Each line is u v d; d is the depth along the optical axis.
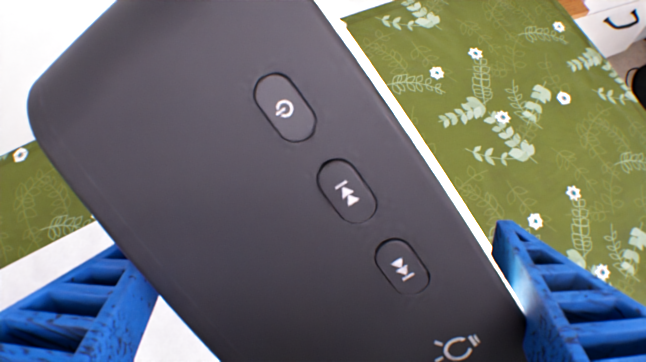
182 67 0.084
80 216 0.424
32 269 0.402
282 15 0.080
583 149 0.464
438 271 0.093
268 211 0.091
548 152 0.461
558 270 0.098
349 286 0.095
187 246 0.095
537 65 0.504
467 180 0.447
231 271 0.096
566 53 0.514
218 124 0.087
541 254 0.106
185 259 0.096
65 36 0.369
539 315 0.090
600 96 0.492
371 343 0.099
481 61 0.503
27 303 0.088
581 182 0.449
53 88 0.089
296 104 0.084
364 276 0.094
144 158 0.090
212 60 0.083
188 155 0.089
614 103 0.489
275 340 0.100
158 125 0.088
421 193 0.088
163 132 0.088
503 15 0.532
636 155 0.463
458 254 0.091
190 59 0.083
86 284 0.100
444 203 0.088
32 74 0.383
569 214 0.435
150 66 0.084
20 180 0.437
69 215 0.424
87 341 0.079
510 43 0.515
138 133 0.088
